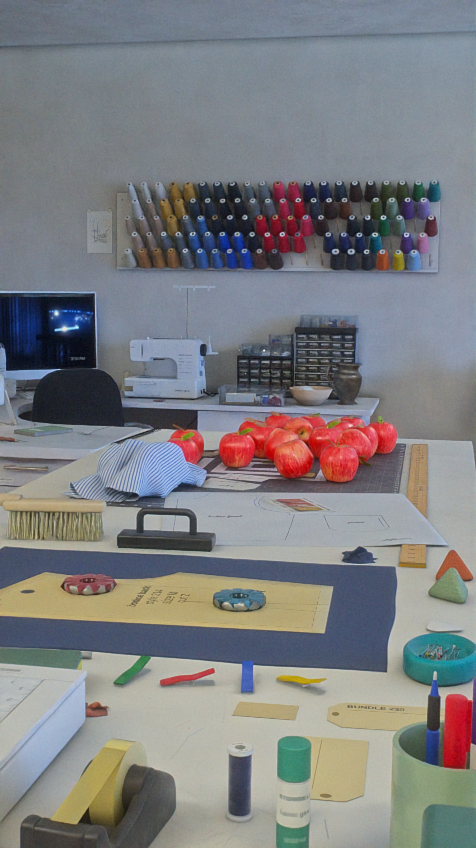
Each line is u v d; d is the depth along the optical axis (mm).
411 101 5424
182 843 801
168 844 799
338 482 2237
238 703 1066
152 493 2047
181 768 924
